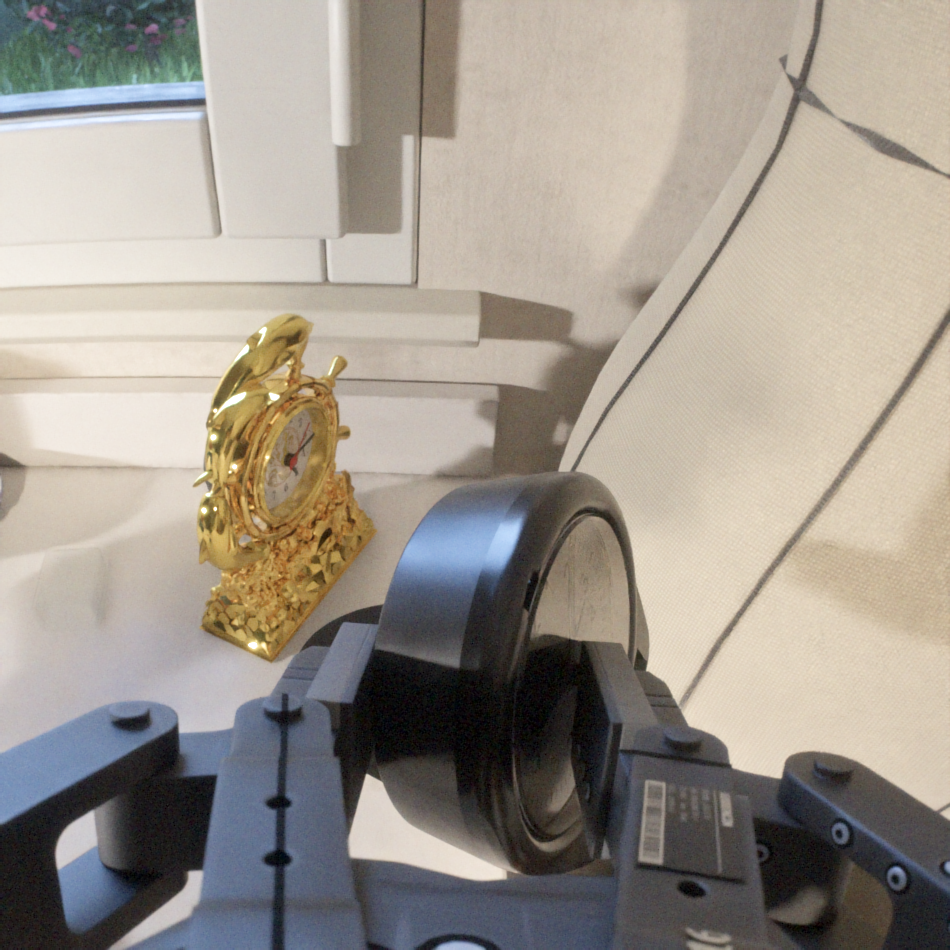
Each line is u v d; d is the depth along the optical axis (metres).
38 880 0.080
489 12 0.340
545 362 0.487
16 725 0.393
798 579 0.253
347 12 0.318
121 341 0.449
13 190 0.383
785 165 0.224
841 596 0.248
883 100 0.180
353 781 0.119
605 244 0.428
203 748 0.104
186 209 0.396
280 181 0.386
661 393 0.277
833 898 0.095
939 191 0.179
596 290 0.450
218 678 0.418
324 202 0.395
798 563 0.250
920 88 0.170
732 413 0.249
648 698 0.129
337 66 0.336
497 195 0.409
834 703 0.277
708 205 0.408
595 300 0.454
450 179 0.403
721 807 0.078
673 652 0.300
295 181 0.386
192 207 0.395
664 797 0.079
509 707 0.119
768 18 0.334
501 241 0.429
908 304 0.198
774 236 0.228
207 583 0.460
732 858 0.069
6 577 0.457
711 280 0.258
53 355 0.482
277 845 0.068
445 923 0.068
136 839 0.097
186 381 0.488
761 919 0.061
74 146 0.368
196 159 0.376
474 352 0.482
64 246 0.427
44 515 0.492
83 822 0.361
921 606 0.240
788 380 0.231
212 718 0.402
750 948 0.054
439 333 0.439
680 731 0.103
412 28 0.346
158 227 0.403
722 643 0.282
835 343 0.216
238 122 0.363
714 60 0.351
